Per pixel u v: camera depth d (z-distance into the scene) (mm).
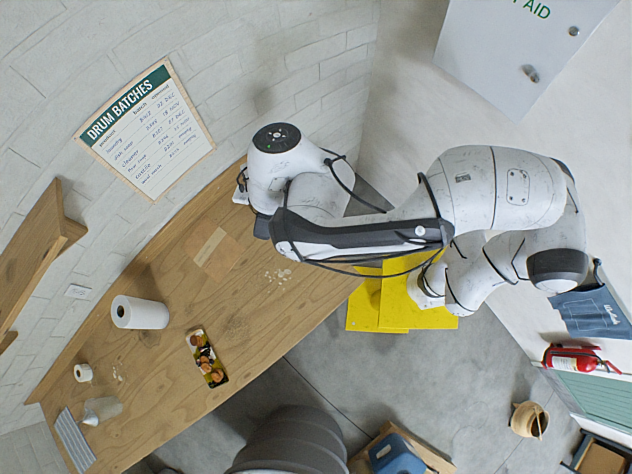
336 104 1070
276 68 669
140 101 423
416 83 879
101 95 335
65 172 371
